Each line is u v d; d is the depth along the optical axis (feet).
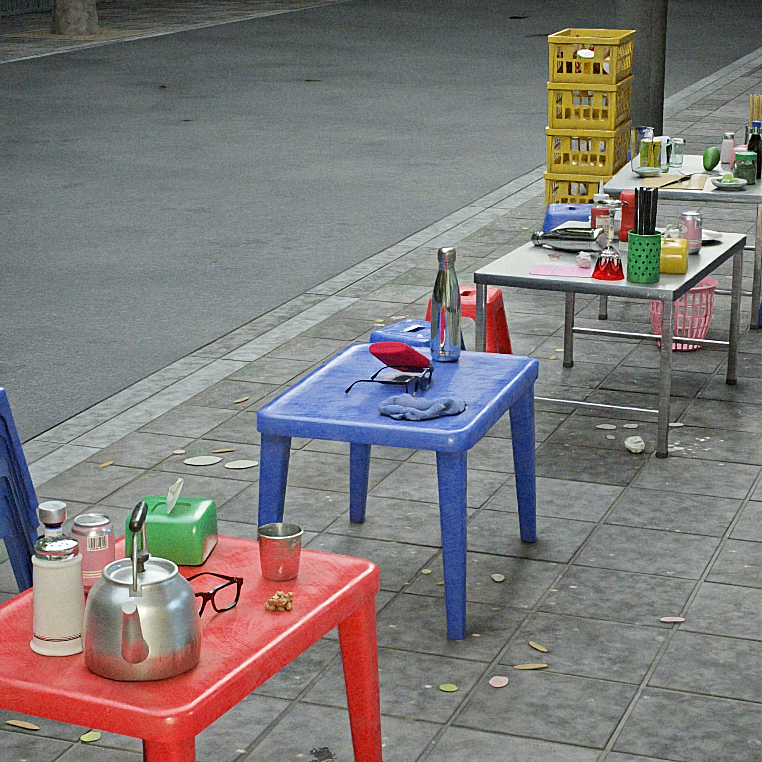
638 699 12.036
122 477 16.302
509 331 21.422
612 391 19.031
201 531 10.129
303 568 10.142
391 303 22.786
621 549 14.657
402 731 11.573
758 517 15.387
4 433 12.673
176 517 10.159
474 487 16.088
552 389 19.088
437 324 14.253
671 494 15.934
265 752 11.295
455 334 14.274
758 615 13.380
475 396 13.425
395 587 13.870
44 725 11.631
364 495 15.130
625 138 28.816
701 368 19.914
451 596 12.854
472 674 12.384
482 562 14.370
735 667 12.513
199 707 8.498
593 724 11.672
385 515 15.381
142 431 17.632
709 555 14.545
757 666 12.533
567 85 27.701
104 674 8.748
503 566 14.292
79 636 9.045
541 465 16.680
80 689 8.652
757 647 12.837
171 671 8.751
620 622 13.266
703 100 42.388
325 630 9.605
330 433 12.814
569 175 28.024
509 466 16.655
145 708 8.451
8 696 8.721
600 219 18.343
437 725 11.673
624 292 16.640
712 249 18.217
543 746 11.388
